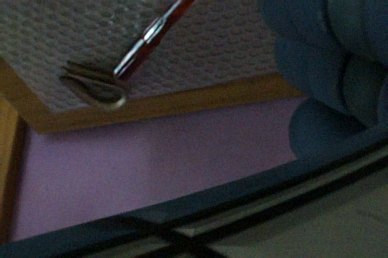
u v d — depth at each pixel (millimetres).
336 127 115
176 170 594
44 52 542
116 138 631
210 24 510
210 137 601
